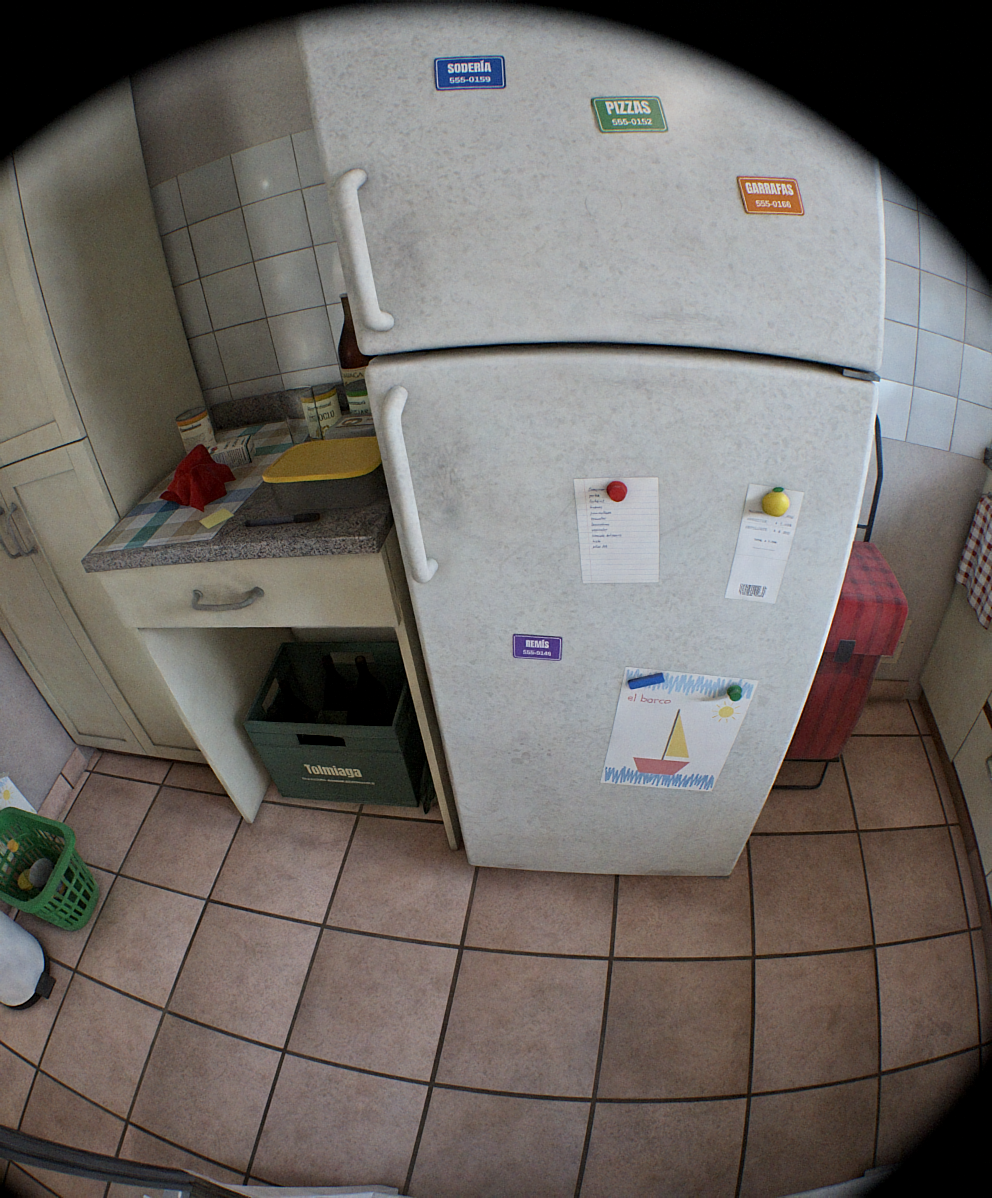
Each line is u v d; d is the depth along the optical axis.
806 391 0.529
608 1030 1.089
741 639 0.785
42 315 0.787
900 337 0.873
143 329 1.077
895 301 0.820
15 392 0.915
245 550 0.909
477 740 1.041
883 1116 0.735
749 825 1.073
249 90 0.765
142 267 1.014
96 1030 1.169
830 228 0.386
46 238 0.720
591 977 1.188
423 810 1.589
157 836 1.624
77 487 1.069
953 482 1.051
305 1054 1.131
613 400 0.604
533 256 0.507
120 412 1.068
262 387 1.328
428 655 0.927
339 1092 1.058
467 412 0.651
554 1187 0.844
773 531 0.661
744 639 0.783
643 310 0.523
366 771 1.519
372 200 0.486
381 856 1.502
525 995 1.184
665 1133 0.886
